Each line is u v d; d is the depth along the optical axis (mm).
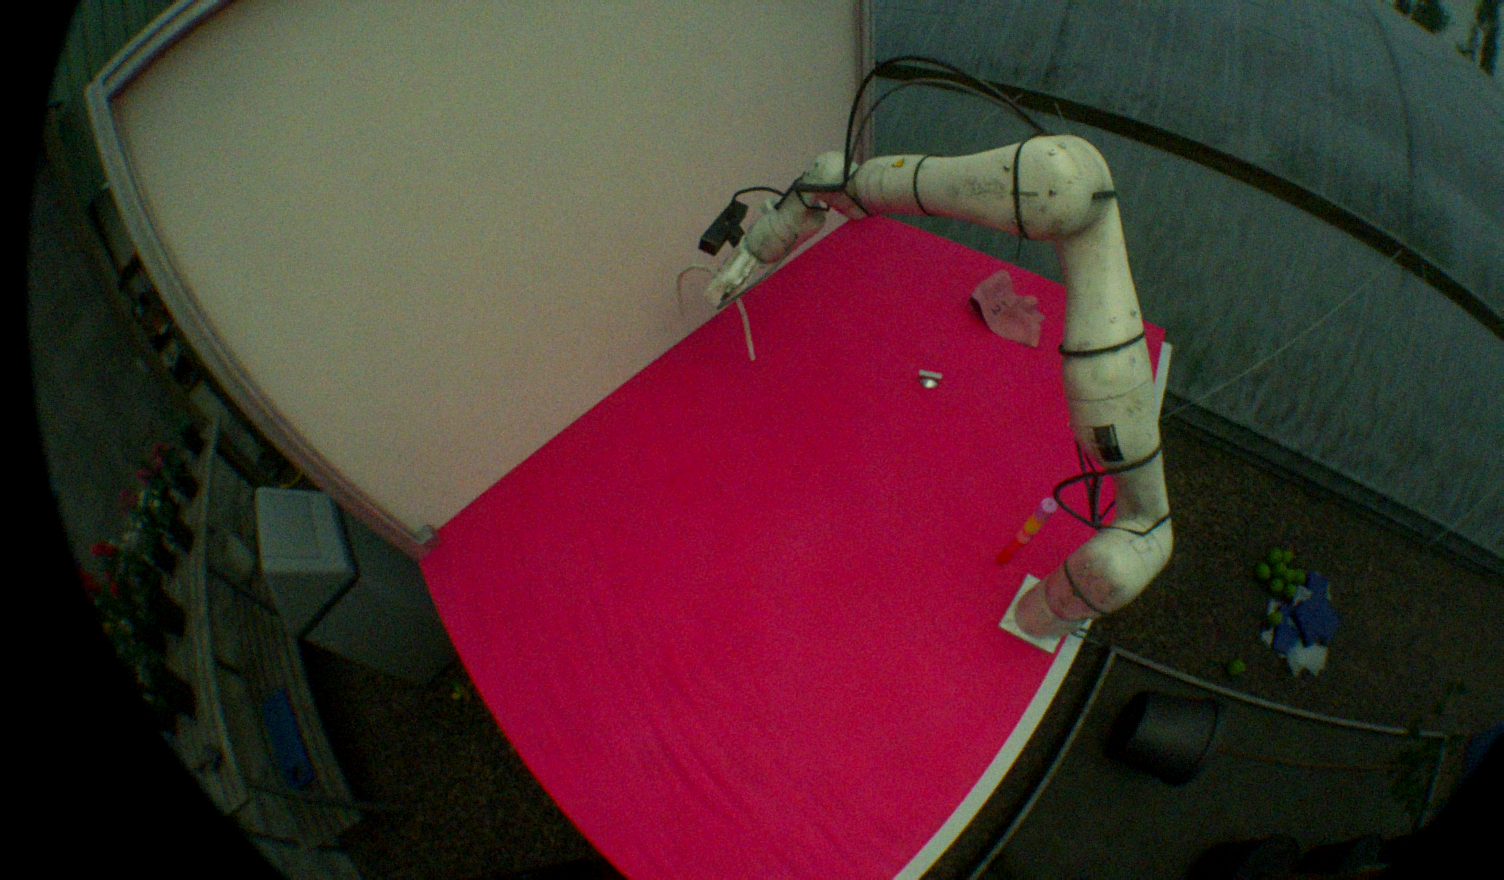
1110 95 1757
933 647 562
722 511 766
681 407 954
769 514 763
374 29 352
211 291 226
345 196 405
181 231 163
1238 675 735
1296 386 1265
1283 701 586
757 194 1141
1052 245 1890
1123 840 430
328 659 643
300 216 348
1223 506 1283
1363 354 1057
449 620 515
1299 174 1277
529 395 799
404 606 741
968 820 326
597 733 424
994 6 2101
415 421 592
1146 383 351
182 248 169
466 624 520
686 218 988
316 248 383
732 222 724
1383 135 1006
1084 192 332
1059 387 952
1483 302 560
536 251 722
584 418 923
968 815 333
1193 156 1531
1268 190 1346
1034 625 516
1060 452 823
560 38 602
